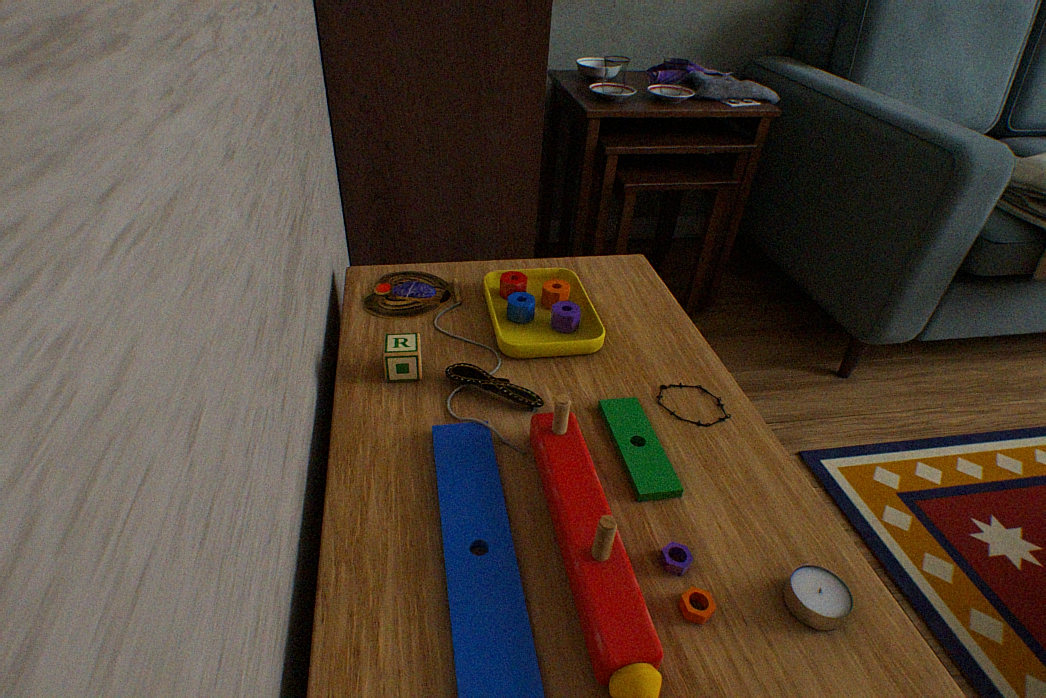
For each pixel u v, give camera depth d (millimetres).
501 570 393
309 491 475
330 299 685
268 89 429
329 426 606
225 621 261
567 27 1640
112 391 178
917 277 1245
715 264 1627
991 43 1583
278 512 369
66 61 166
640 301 688
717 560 417
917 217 1192
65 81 164
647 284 720
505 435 506
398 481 461
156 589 197
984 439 1339
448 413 524
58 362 152
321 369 581
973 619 990
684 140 1424
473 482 452
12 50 142
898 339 1359
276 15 480
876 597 400
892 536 1117
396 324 629
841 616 371
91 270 171
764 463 493
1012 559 1087
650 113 1350
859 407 1419
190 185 256
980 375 1542
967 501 1193
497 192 911
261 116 401
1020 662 935
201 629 233
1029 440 1343
